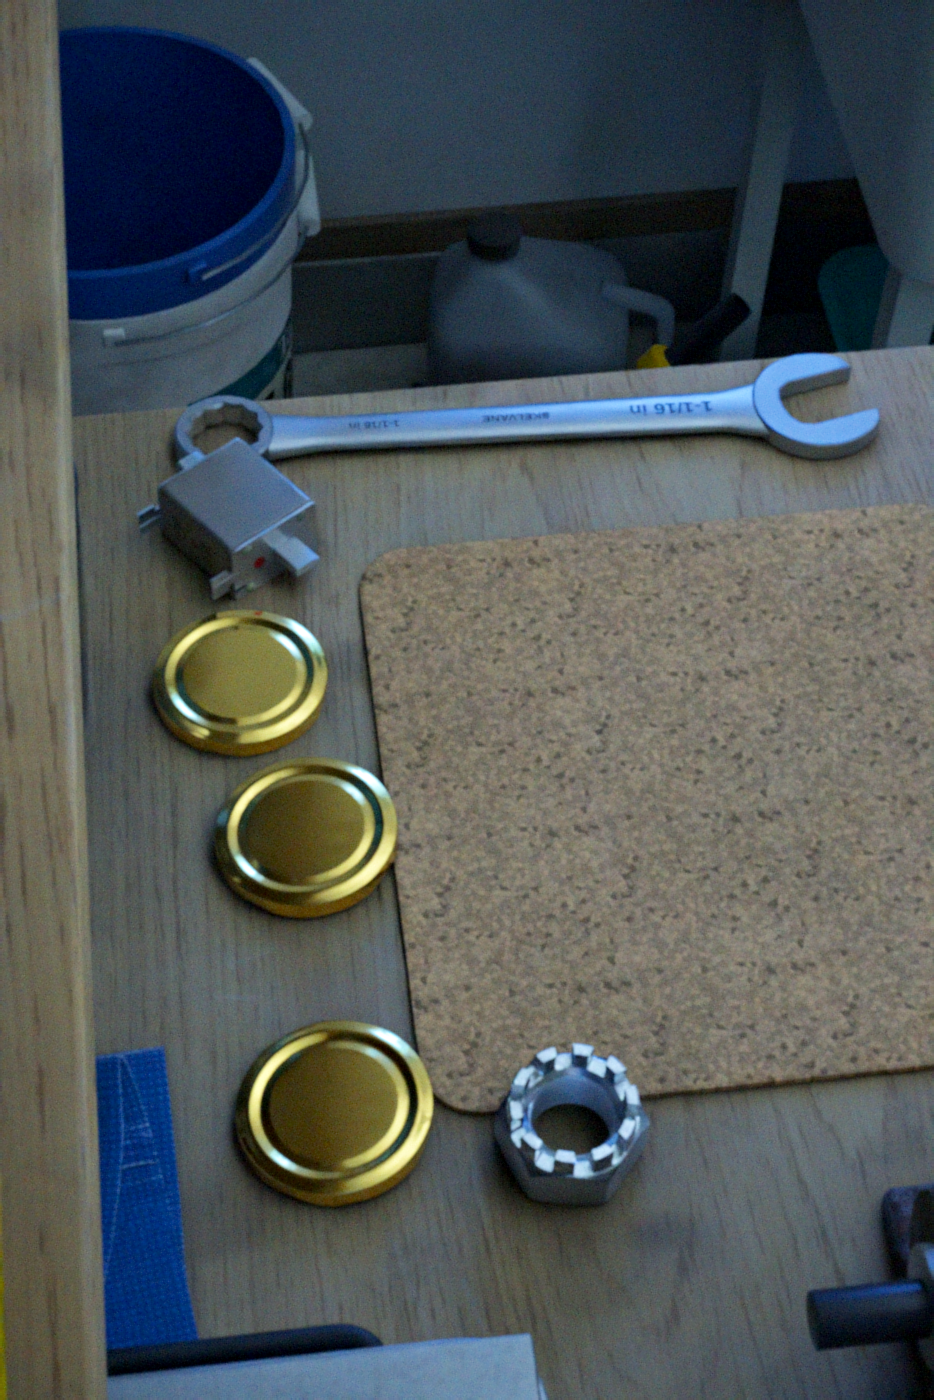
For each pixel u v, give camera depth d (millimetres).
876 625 1057
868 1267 881
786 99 2119
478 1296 874
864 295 2355
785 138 2150
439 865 981
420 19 2202
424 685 1037
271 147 2093
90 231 2249
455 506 1103
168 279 1938
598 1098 903
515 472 1116
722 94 2303
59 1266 421
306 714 1020
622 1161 881
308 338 2446
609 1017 939
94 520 1097
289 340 2146
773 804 1000
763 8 2236
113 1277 871
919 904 971
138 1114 910
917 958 956
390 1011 945
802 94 2314
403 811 997
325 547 1088
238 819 987
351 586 1075
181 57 2112
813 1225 891
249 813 988
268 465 1077
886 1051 931
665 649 1049
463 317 2147
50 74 617
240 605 1068
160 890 978
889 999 944
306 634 1046
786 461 1121
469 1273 879
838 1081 927
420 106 2272
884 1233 889
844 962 954
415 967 952
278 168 2090
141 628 1060
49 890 468
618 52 2253
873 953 957
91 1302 418
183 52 2107
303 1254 884
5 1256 422
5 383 550
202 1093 923
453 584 1071
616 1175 884
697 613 1061
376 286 2406
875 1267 881
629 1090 884
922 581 1073
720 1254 884
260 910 972
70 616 511
